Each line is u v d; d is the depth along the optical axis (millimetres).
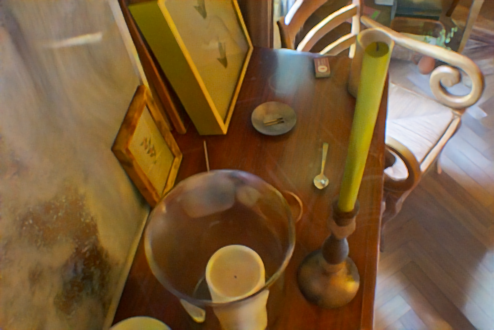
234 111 1110
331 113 1095
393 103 1983
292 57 1213
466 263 2015
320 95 1130
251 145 1048
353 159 543
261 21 1400
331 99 1121
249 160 1024
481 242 2069
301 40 2914
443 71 1852
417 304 1919
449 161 2332
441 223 2132
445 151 2369
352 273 840
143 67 929
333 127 1069
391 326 1871
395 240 2091
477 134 2425
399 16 2850
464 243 2070
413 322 1877
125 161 807
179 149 1049
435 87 1929
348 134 1056
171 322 822
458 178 2271
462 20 2946
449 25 2944
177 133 1077
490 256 2029
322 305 825
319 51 2848
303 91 1140
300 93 1137
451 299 1926
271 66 1197
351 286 827
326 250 743
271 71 1186
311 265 848
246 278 665
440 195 2219
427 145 1854
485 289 1945
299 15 1651
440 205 2187
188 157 1035
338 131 1062
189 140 1063
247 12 1356
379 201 957
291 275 865
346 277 831
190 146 1053
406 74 2703
